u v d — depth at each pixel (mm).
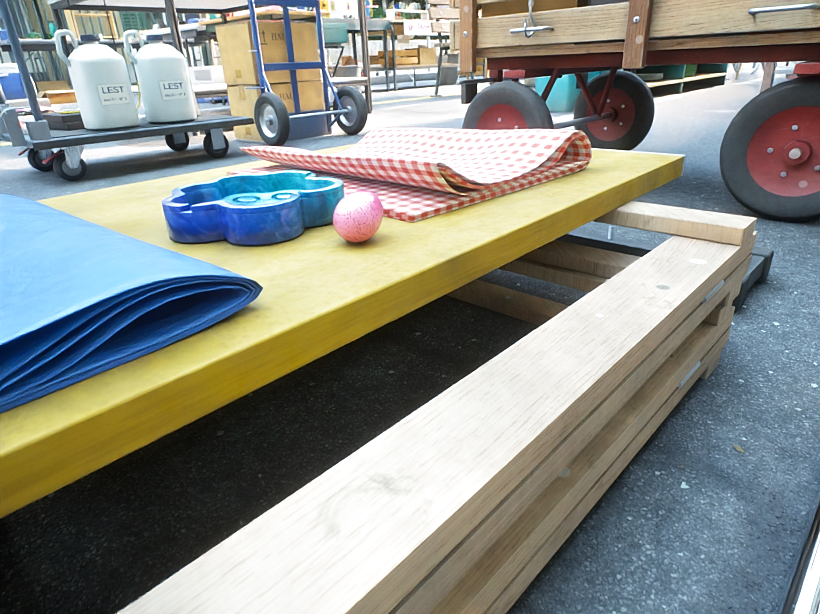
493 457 250
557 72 1312
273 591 191
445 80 7370
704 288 437
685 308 409
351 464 250
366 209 392
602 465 372
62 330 237
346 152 772
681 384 474
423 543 209
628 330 358
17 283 303
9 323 245
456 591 276
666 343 395
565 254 630
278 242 417
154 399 237
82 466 221
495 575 285
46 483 212
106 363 250
